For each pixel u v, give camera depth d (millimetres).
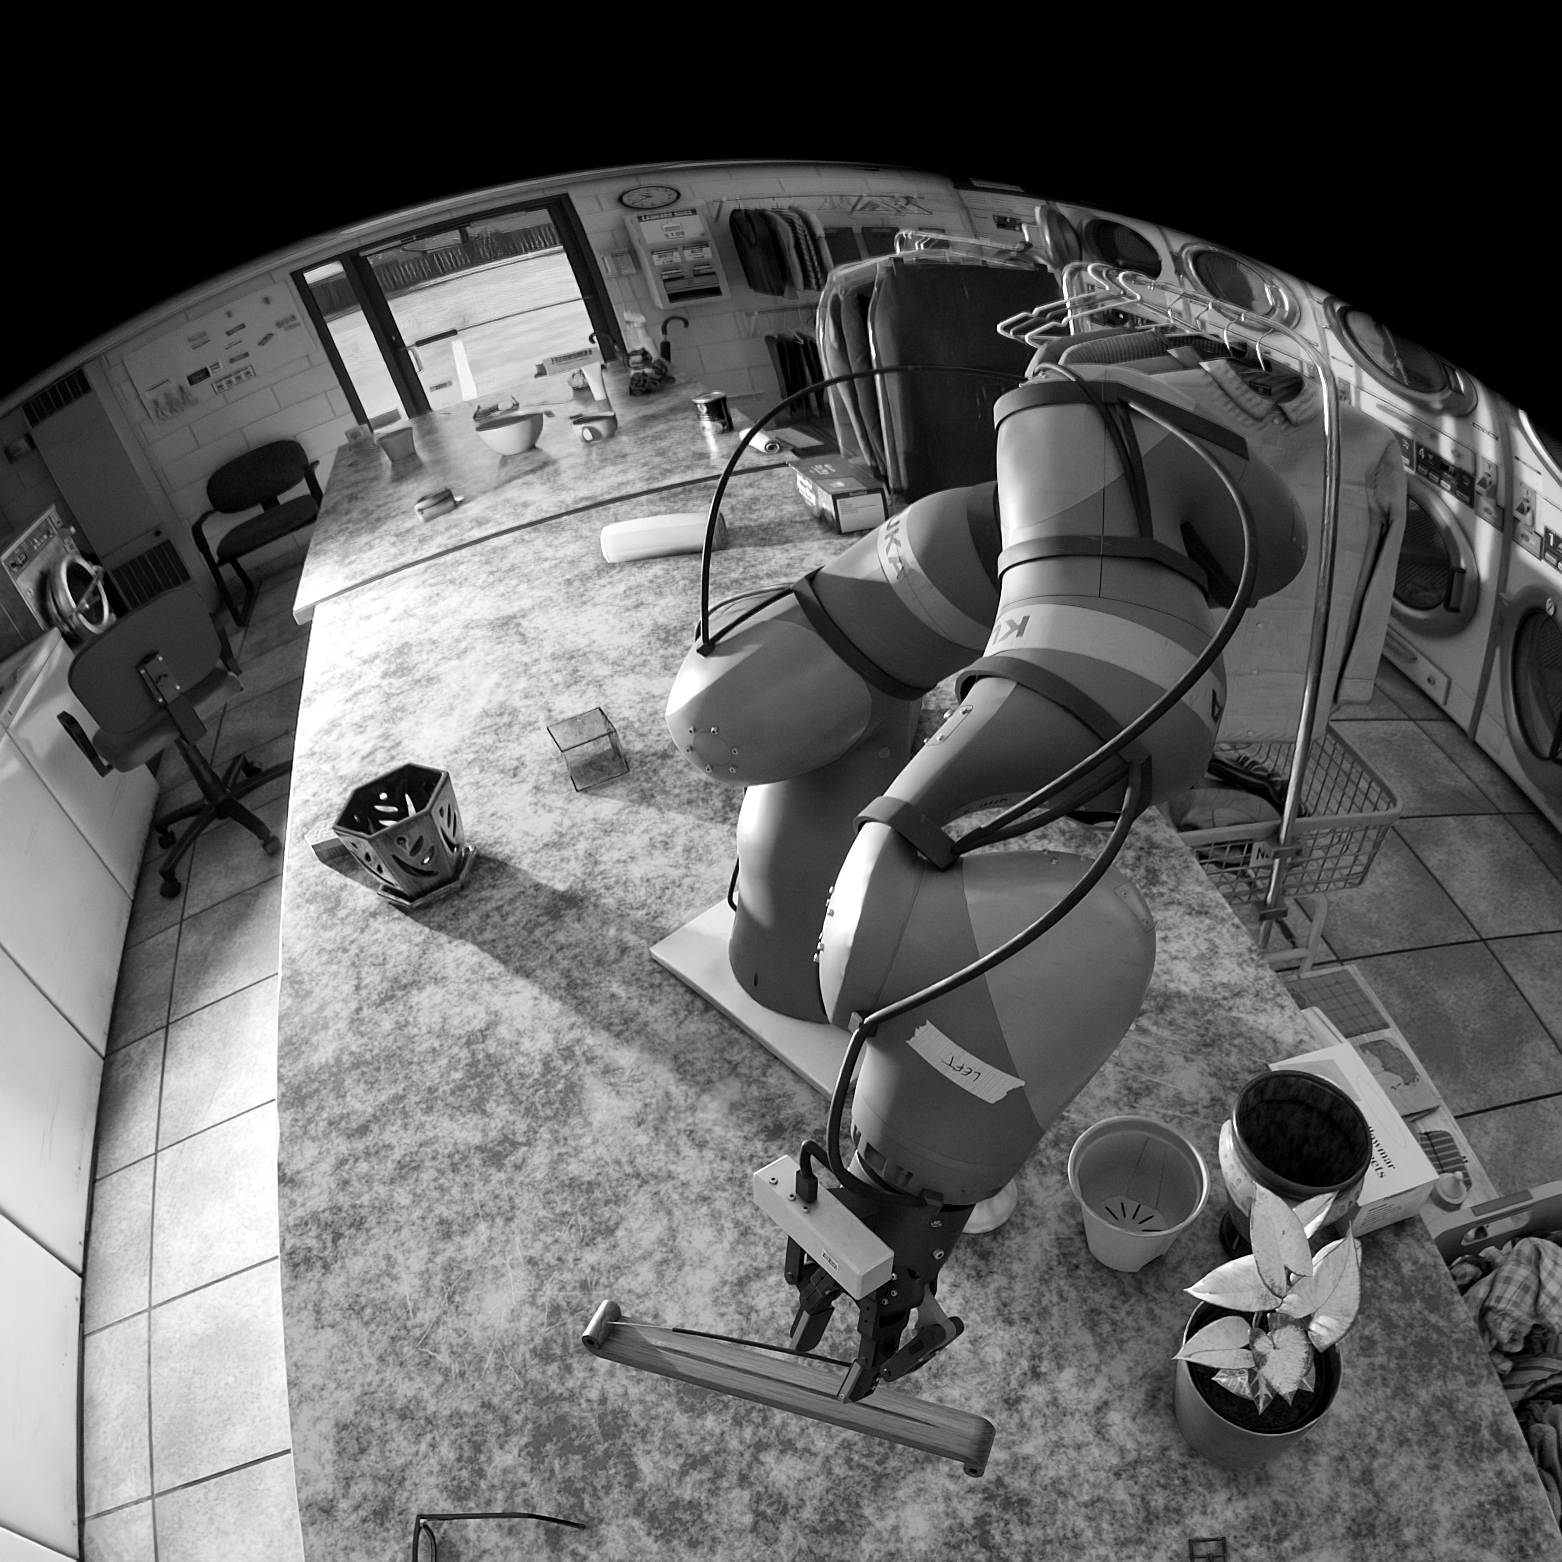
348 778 1480
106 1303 2335
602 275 2632
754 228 2171
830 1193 633
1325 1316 740
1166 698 394
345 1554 1024
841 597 661
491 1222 1123
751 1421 1005
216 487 3171
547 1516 1005
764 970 1106
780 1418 1002
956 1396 983
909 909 516
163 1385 2223
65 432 2264
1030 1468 951
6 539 2132
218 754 3178
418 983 1268
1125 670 462
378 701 1564
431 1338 1088
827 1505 968
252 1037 2546
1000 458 460
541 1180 1131
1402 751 2370
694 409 2022
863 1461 977
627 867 1282
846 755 908
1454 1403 903
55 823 2391
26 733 2204
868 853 522
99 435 2424
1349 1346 939
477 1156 1156
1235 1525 904
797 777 939
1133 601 451
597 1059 1175
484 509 1879
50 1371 2126
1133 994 515
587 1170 1126
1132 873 1165
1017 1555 928
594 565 1647
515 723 1454
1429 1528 871
